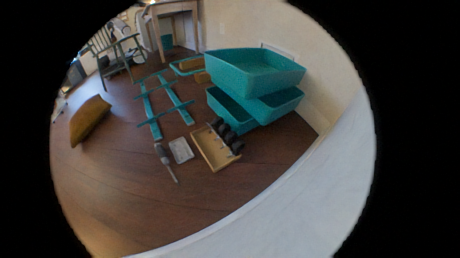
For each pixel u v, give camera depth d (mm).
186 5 591
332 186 67
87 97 907
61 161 439
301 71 355
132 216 340
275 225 96
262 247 69
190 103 590
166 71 914
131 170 439
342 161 81
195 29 885
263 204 243
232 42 739
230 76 343
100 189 381
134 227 318
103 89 916
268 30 439
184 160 449
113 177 417
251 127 516
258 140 508
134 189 397
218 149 483
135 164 453
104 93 850
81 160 454
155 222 338
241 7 422
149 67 1037
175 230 328
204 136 517
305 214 70
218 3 503
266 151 479
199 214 360
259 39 534
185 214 359
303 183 153
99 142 520
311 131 538
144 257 198
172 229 329
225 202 381
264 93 363
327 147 198
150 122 539
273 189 303
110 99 758
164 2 458
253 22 467
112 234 284
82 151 488
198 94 685
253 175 428
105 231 284
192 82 768
